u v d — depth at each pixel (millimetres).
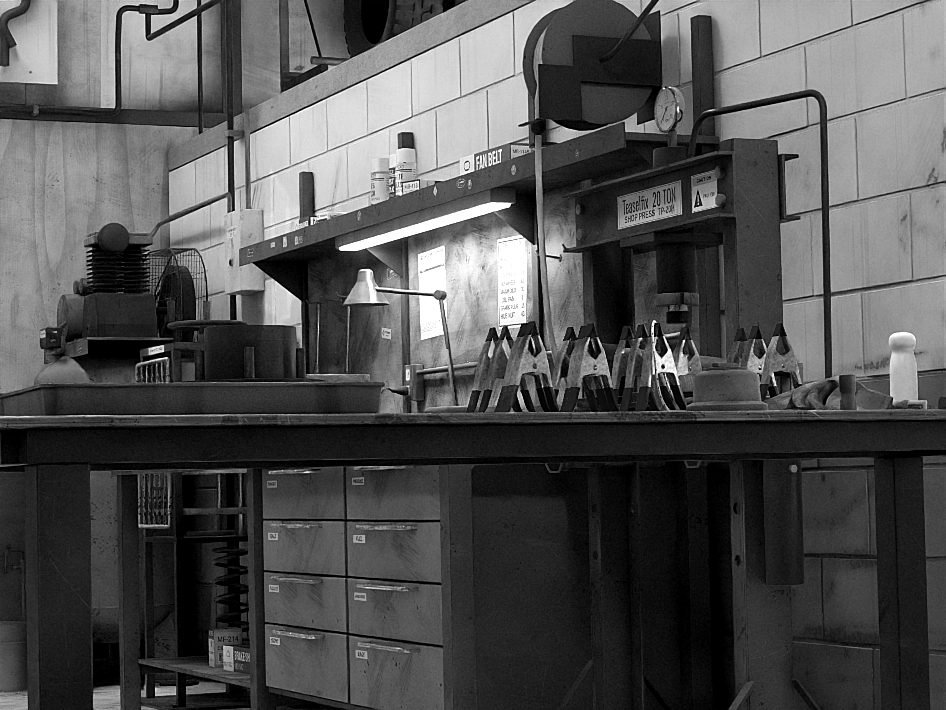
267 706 6714
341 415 2571
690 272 5151
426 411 3436
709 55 5780
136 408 2586
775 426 2875
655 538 5709
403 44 7663
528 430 2736
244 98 10466
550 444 2746
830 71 5304
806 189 5394
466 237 7110
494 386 6915
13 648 9209
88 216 10005
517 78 6852
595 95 5870
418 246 7460
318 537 6277
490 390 3350
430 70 7458
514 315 6787
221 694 8760
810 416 2821
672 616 5715
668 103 5197
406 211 6917
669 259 5146
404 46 7655
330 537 6192
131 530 8057
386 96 7806
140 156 10118
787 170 5471
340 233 7426
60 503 2496
